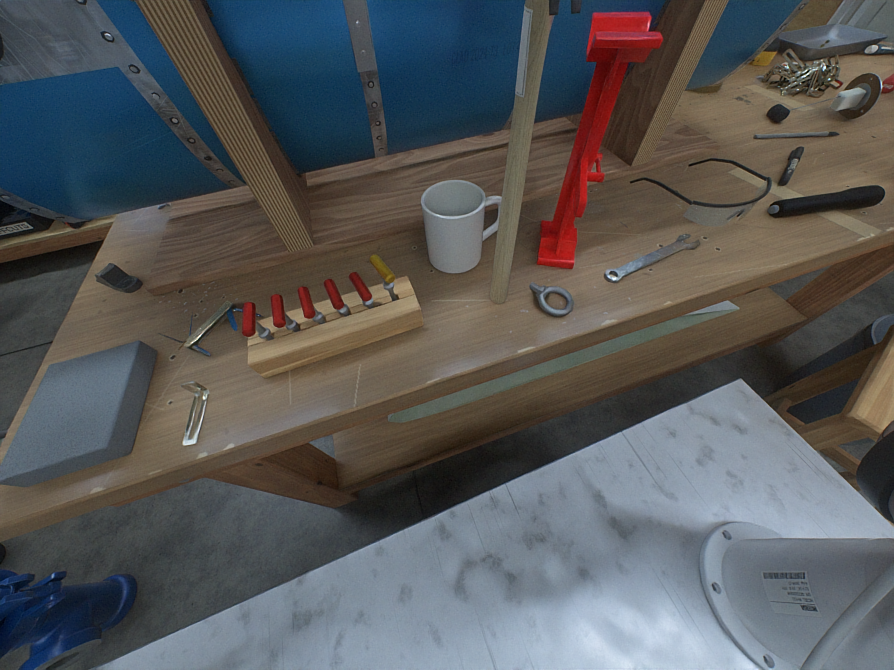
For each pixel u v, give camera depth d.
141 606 0.909
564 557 0.345
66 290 1.701
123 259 0.505
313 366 0.371
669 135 0.608
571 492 0.381
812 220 0.472
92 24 0.281
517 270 0.445
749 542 0.320
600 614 0.317
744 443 0.403
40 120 0.325
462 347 0.376
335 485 0.856
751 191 0.521
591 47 0.270
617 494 0.377
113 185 0.412
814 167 0.551
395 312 0.367
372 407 0.348
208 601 0.907
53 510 0.298
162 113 0.353
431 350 0.375
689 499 0.371
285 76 0.359
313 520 1.011
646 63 0.473
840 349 0.979
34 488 0.308
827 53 0.823
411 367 0.364
